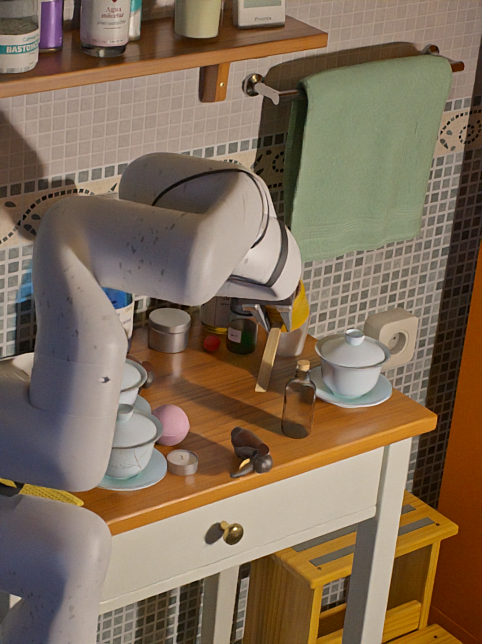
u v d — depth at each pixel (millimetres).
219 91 2367
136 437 2051
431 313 2884
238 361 2402
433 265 2836
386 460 2323
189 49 2177
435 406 2995
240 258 1697
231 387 2334
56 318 1594
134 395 2186
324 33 2283
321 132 2447
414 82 2502
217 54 2188
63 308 1590
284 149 2528
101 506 2050
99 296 1609
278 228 1907
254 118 2468
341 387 2288
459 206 2813
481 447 2867
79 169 2319
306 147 2433
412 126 2549
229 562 2225
